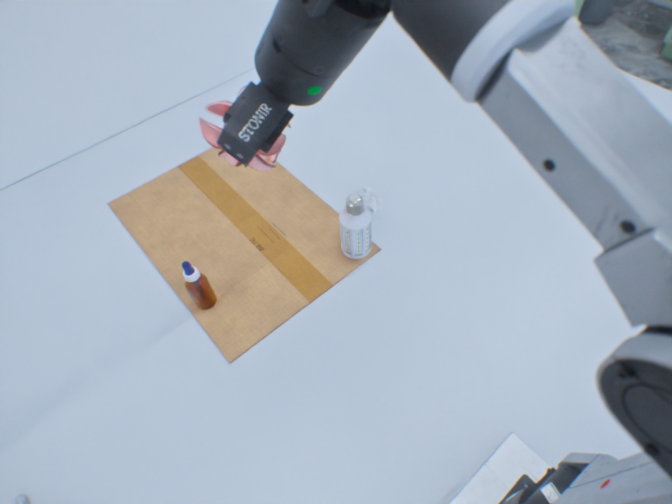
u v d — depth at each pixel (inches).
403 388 24.08
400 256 29.22
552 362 24.58
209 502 21.29
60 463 22.63
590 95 7.05
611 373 7.55
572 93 7.00
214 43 38.89
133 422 23.66
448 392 23.85
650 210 6.60
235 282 28.39
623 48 100.74
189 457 22.51
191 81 39.57
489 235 29.91
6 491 21.99
